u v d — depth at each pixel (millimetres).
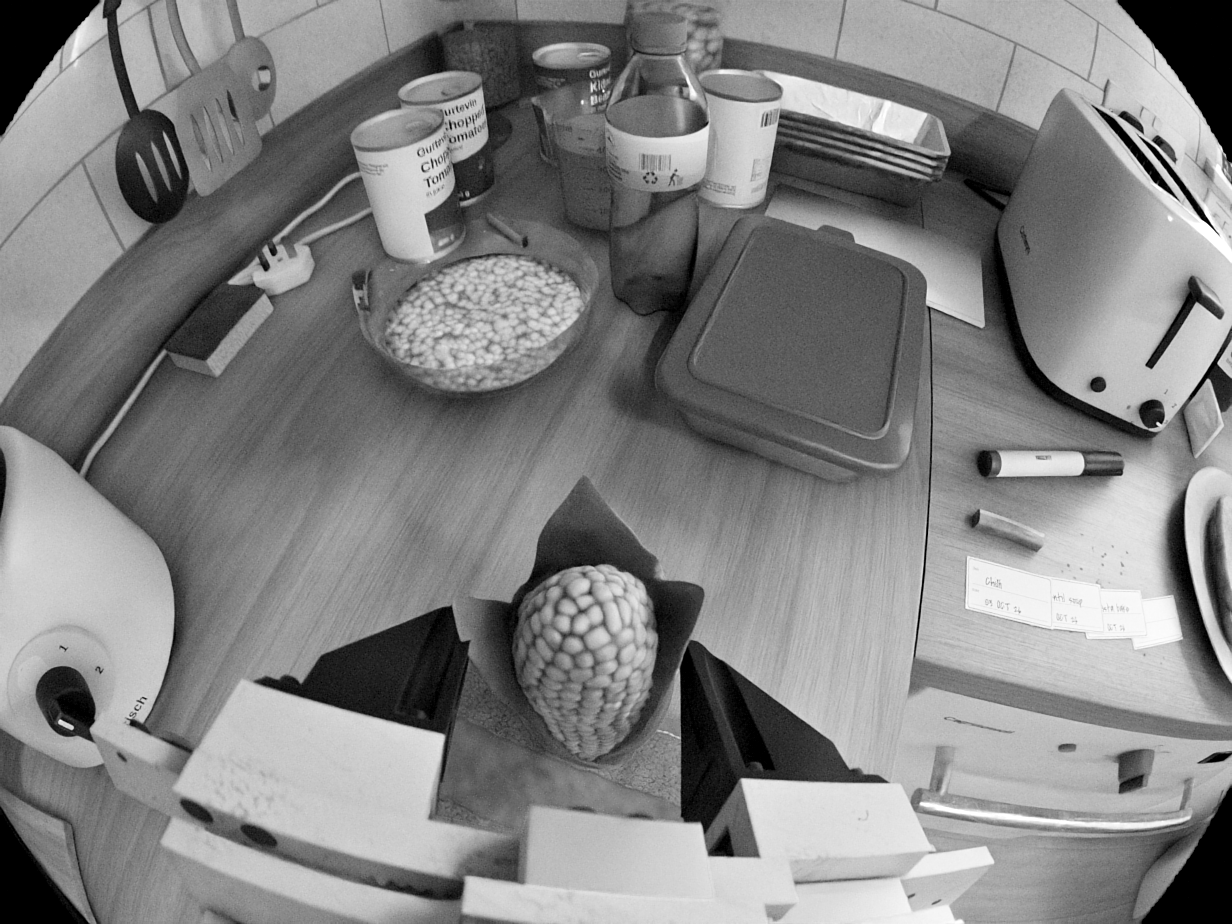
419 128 385
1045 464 324
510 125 596
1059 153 334
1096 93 402
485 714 263
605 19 588
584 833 79
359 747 94
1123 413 341
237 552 313
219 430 364
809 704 267
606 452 349
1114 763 340
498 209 498
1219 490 310
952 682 287
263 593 299
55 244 282
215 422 368
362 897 68
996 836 814
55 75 182
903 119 509
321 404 374
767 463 344
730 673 156
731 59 573
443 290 377
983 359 396
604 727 153
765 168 469
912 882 101
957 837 935
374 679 115
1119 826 342
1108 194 264
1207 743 259
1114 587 290
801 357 326
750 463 344
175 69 316
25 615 163
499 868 79
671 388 314
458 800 240
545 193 512
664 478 339
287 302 437
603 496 333
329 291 441
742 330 338
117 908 179
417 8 559
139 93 294
